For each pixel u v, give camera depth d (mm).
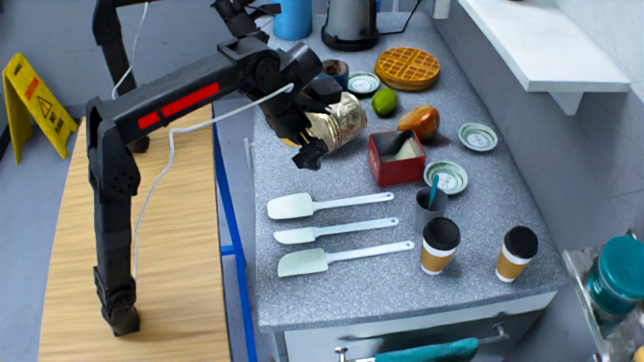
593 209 733
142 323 819
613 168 665
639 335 526
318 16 1527
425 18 1526
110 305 722
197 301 858
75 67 2383
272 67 652
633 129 602
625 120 620
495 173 1010
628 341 523
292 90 715
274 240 892
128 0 871
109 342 786
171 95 584
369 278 831
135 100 573
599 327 544
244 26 1002
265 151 1063
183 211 1013
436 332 908
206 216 1003
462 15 1252
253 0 995
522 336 1018
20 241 1971
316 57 711
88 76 2442
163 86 591
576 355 778
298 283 826
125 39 2317
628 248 559
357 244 884
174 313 838
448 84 1247
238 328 1713
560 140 831
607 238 691
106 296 708
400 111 1161
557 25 699
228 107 2649
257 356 1633
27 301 1742
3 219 2066
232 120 2566
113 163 562
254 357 1494
